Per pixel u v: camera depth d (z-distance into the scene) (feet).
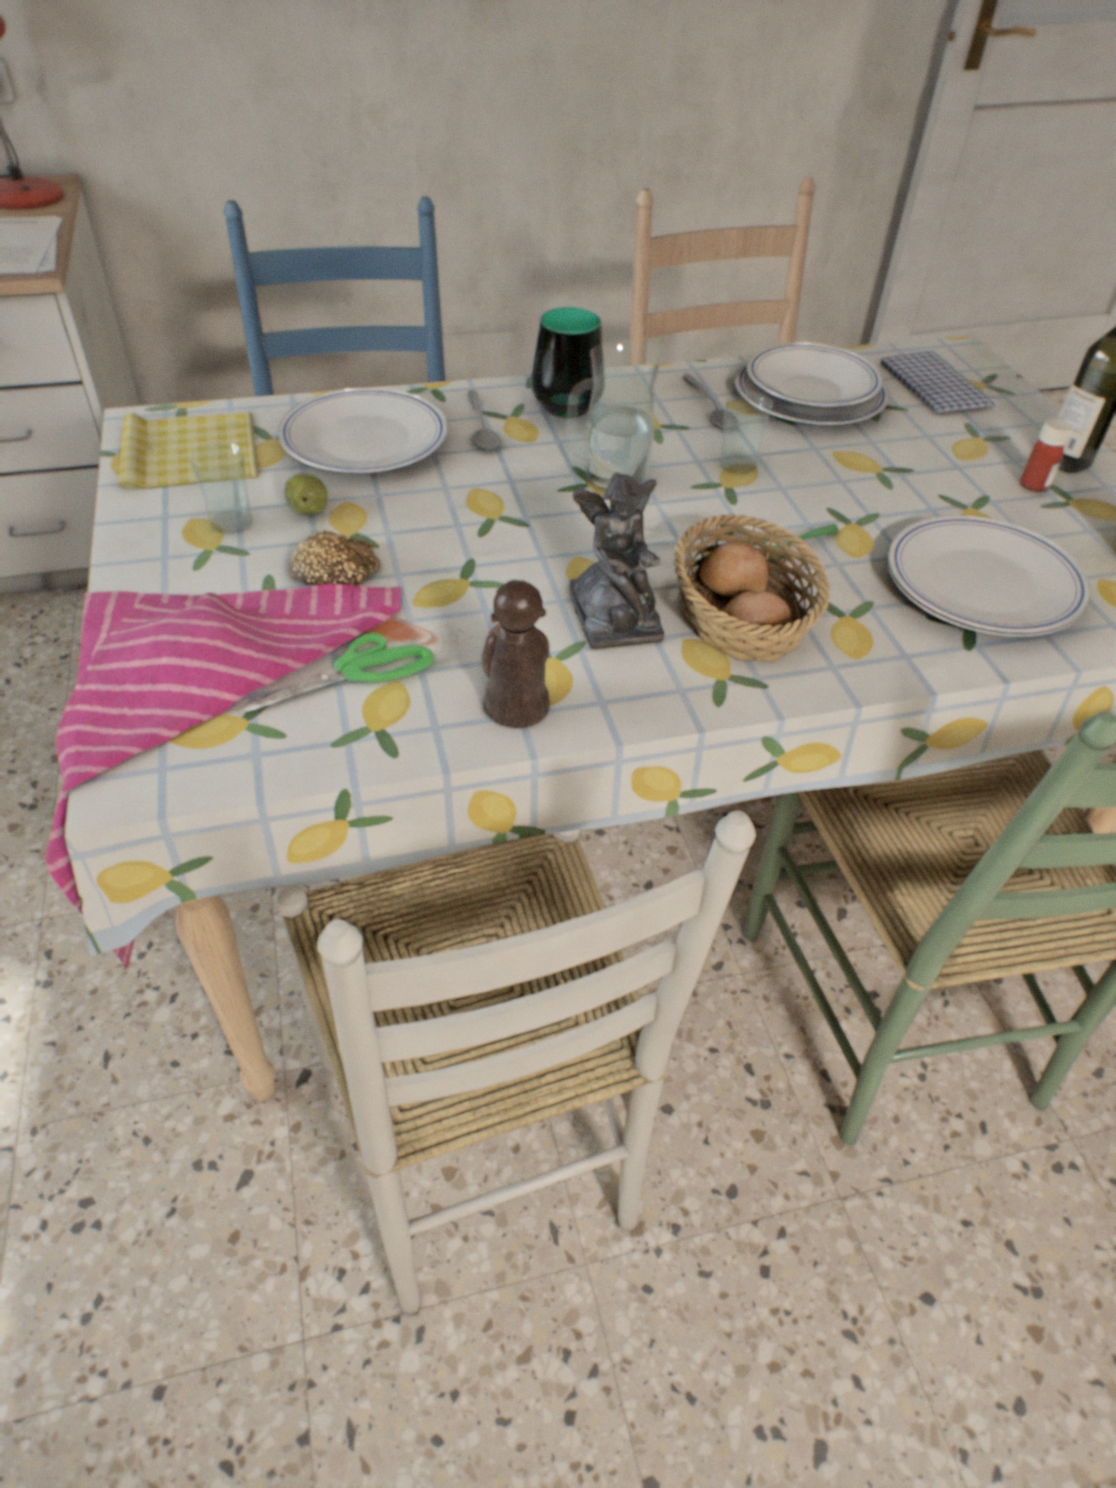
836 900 6.496
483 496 5.070
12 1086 5.473
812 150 9.411
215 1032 5.722
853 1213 5.162
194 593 4.457
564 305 9.824
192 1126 5.352
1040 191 9.824
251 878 3.860
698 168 9.267
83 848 3.564
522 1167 5.260
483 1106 3.958
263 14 7.739
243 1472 4.348
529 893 4.640
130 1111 5.398
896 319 10.302
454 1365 4.640
